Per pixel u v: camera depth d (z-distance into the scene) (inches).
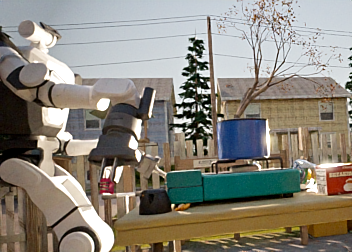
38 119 46.33
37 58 45.40
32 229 131.55
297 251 119.03
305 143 159.72
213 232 28.43
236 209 29.02
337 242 127.88
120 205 140.63
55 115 49.06
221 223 28.63
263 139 36.85
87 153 60.25
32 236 131.43
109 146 32.82
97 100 35.83
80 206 47.88
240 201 34.46
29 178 45.56
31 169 45.77
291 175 34.51
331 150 163.31
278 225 29.83
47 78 36.38
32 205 132.00
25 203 131.54
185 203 32.52
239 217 29.01
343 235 138.67
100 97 35.34
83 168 138.34
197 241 145.84
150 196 29.16
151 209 28.66
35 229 132.38
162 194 29.48
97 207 138.69
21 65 37.78
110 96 35.04
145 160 61.54
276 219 29.81
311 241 132.18
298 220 30.30
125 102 35.54
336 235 139.51
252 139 35.87
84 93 36.34
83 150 59.72
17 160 45.70
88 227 47.05
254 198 36.48
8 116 45.03
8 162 45.42
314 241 131.85
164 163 145.35
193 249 132.10
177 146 146.91
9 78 36.39
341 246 121.75
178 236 27.73
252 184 33.48
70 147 59.24
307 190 41.73
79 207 47.44
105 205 139.39
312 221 30.61
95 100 35.86
